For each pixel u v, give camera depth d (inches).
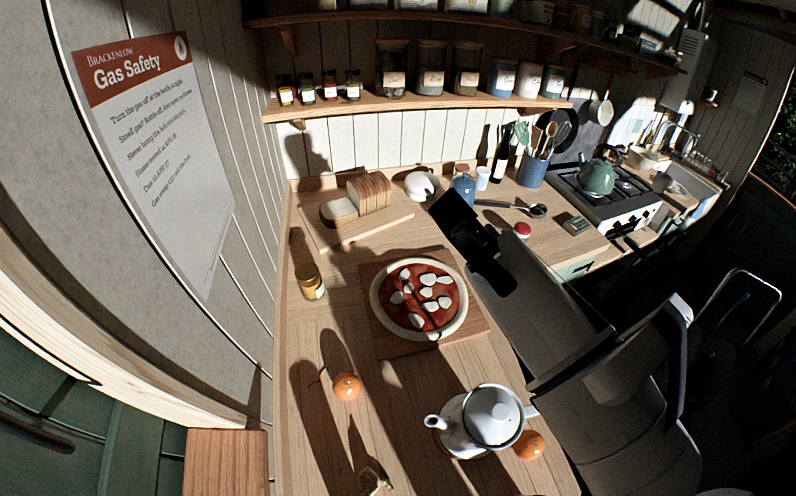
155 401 6.64
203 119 13.30
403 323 23.24
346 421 16.69
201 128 13.01
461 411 11.50
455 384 18.85
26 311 2.86
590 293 54.67
